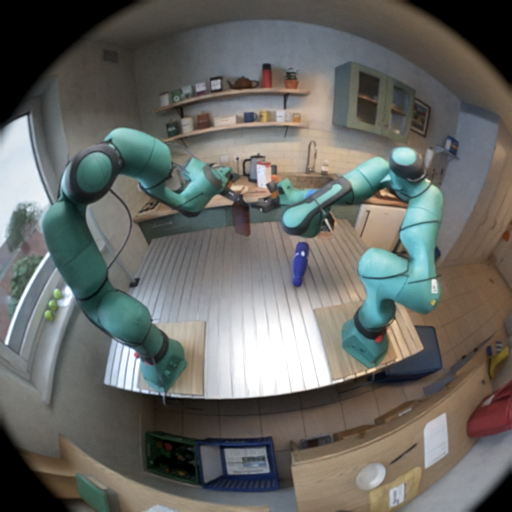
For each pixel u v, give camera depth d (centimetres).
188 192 49.7
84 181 14.0
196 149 127.1
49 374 24.1
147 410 90.3
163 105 76.8
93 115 37.6
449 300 158.4
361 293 79.7
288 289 82.2
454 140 92.8
